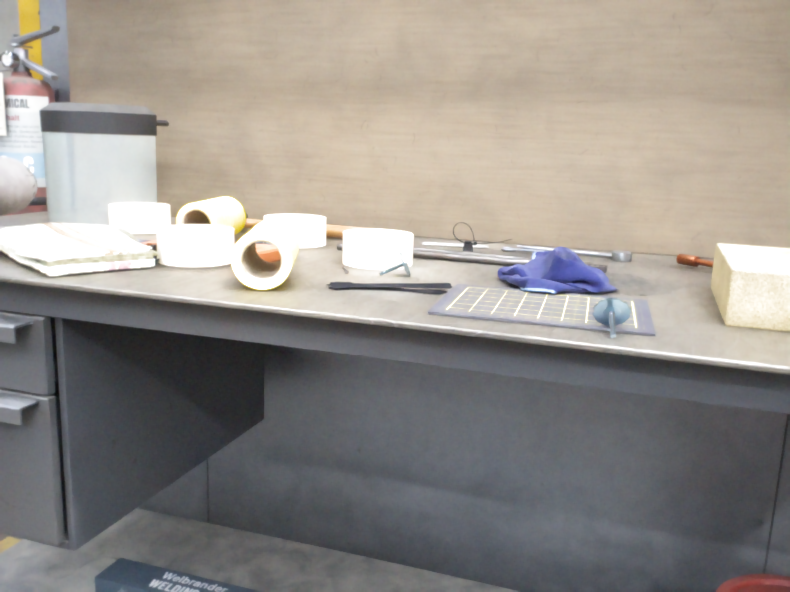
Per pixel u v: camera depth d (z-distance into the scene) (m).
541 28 1.336
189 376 1.306
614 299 0.765
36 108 1.630
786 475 1.382
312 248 1.275
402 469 1.632
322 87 1.486
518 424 1.528
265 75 1.520
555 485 1.527
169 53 1.579
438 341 0.822
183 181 1.626
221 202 1.299
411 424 1.605
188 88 1.580
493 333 0.759
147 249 1.048
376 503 1.668
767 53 1.232
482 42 1.372
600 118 1.332
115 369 1.120
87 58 1.645
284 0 1.477
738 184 1.282
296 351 1.662
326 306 0.845
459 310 0.835
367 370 1.615
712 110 1.274
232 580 1.520
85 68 1.651
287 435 1.709
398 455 1.629
